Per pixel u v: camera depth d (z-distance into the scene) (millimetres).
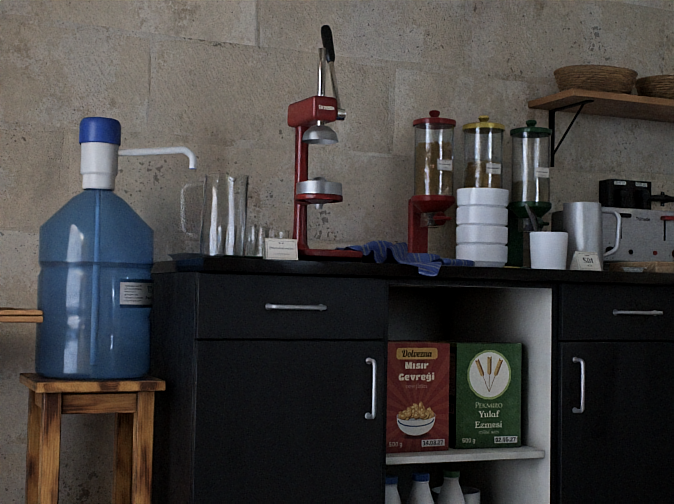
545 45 3406
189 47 2936
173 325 2516
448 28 3266
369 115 3148
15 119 2745
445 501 2756
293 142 3049
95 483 2794
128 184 2854
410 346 2662
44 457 2366
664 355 2848
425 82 3226
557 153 3410
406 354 2656
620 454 2780
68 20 2808
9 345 2719
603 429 2761
